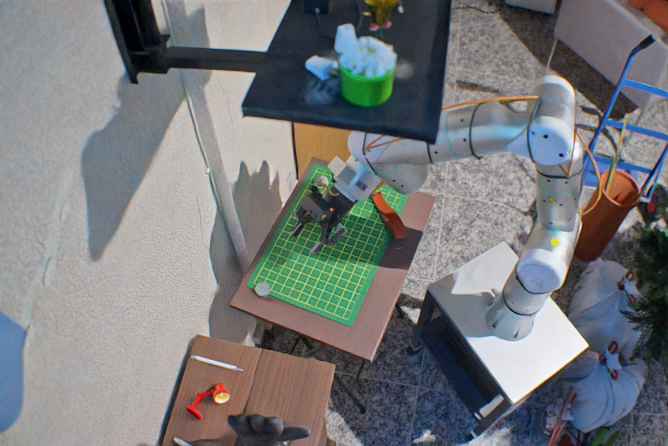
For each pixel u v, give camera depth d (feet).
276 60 2.394
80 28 2.186
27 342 2.140
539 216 4.063
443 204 8.147
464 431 6.302
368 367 6.794
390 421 6.404
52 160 2.215
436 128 2.150
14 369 1.694
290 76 2.330
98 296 2.828
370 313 4.554
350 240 4.934
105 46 2.441
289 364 4.213
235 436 3.896
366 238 4.944
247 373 4.174
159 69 2.817
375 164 3.889
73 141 2.356
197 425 3.938
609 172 6.170
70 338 2.574
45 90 2.049
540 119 3.126
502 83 9.647
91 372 2.827
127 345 3.261
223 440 3.877
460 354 5.906
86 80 2.351
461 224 7.948
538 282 4.129
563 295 7.275
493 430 6.290
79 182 2.475
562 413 5.562
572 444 6.093
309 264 4.805
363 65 2.065
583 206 8.108
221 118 3.890
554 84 3.297
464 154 3.521
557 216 3.882
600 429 6.189
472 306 5.274
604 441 6.093
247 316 6.160
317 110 2.210
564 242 4.046
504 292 4.746
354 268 4.778
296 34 2.500
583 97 9.497
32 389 2.240
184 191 3.825
